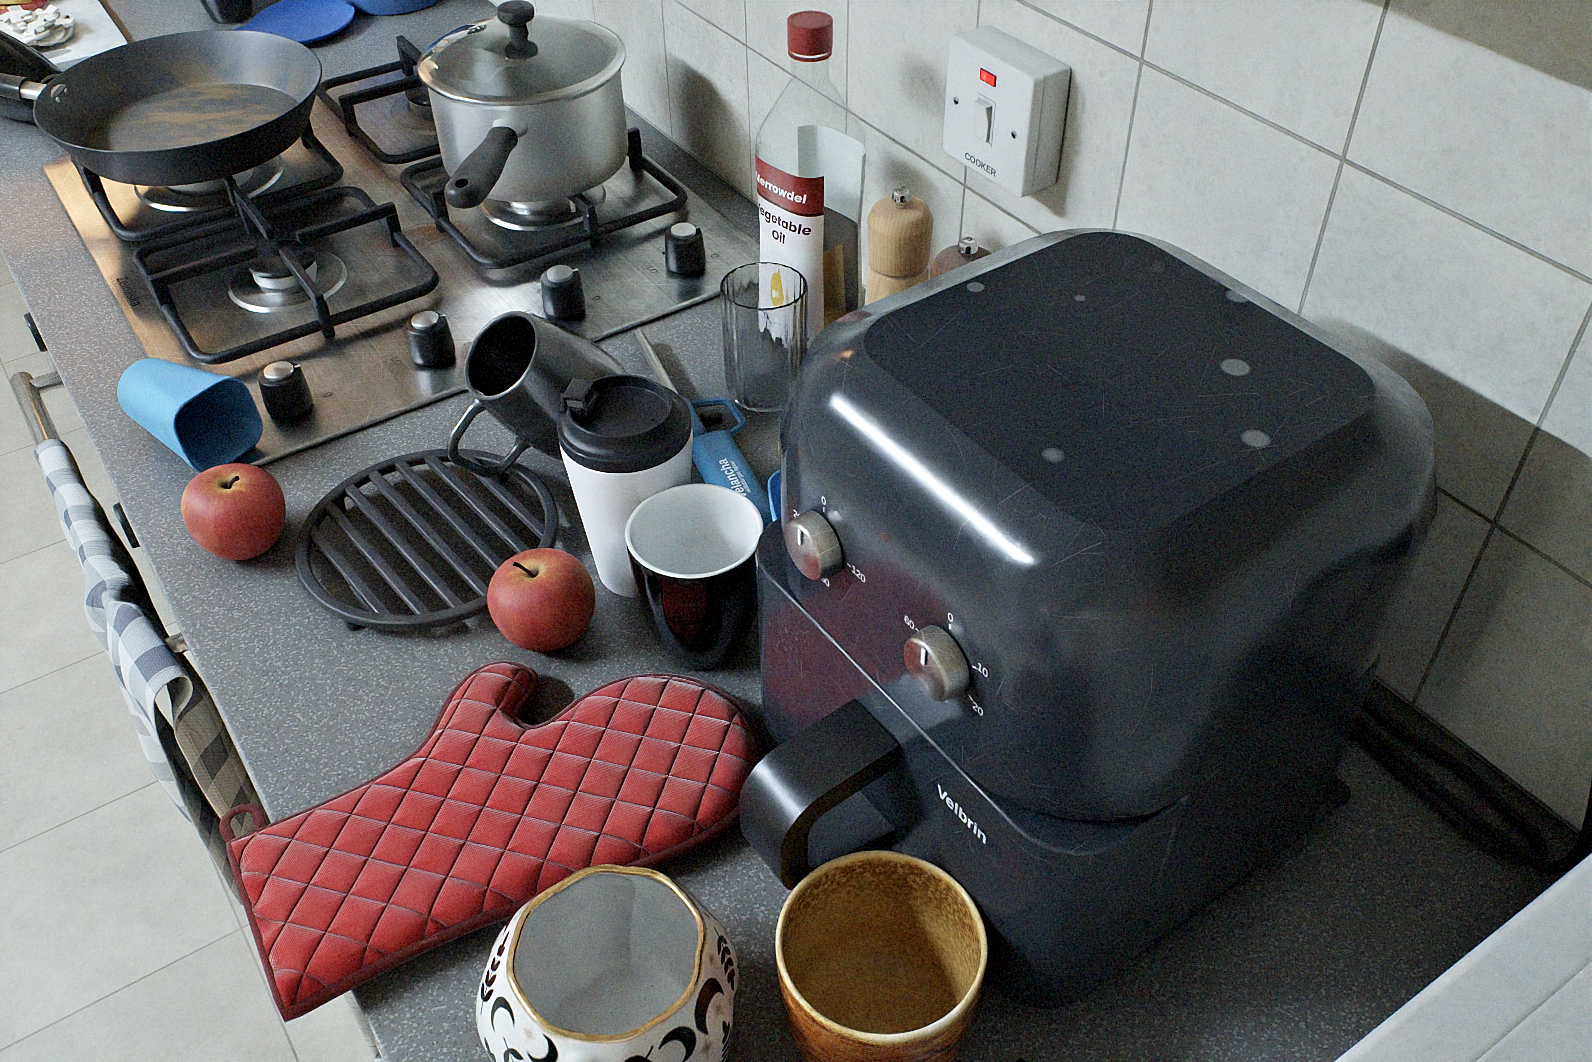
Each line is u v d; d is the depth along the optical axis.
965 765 0.617
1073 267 0.677
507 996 0.627
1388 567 0.596
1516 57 0.640
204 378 1.007
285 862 0.749
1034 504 0.553
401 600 0.934
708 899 0.761
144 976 1.727
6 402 2.604
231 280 1.214
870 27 1.053
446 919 0.730
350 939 0.715
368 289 1.205
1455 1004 0.434
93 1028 1.677
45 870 1.843
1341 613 0.594
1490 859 0.775
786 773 0.660
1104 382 0.608
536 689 0.856
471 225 1.283
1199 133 0.820
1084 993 0.684
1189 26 0.794
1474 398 0.732
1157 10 0.810
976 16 0.946
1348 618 0.603
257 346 1.119
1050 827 0.601
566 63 1.312
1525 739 0.792
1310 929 0.744
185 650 1.166
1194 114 0.817
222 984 1.718
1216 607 0.537
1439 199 0.703
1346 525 0.568
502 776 0.790
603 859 0.754
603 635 0.908
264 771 0.829
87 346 1.157
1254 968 0.727
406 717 0.859
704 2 1.250
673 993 0.714
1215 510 0.549
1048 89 0.885
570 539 0.976
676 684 0.841
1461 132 0.678
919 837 0.691
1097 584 0.531
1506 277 0.688
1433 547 0.794
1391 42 0.691
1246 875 0.749
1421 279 0.730
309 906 0.729
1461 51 0.662
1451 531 0.778
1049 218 0.965
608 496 0.856
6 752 1.990
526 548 0.945
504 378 1.011
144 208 1.313
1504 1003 0.434
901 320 0.645
